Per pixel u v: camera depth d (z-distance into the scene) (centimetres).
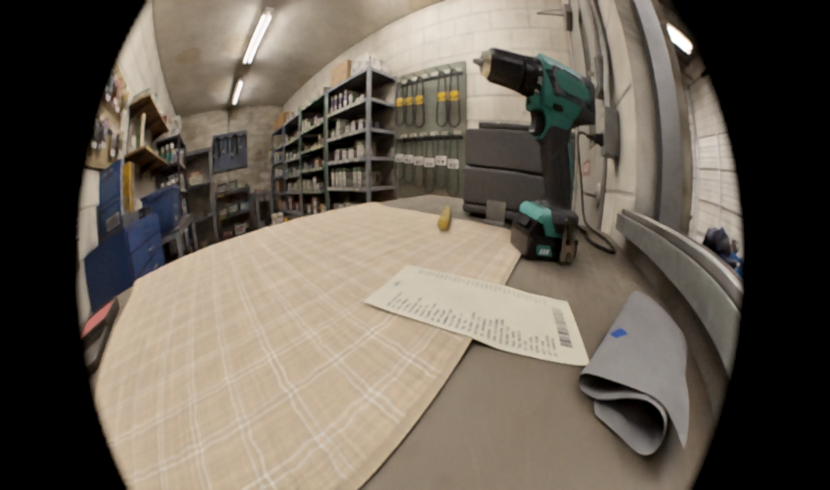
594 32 29.4
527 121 151.2
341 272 18.7
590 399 6.9
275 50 203.8
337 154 253.1
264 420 6.4
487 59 17.8
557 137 19.4
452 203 60.7
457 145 189.3
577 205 112.2
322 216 40.7
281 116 357.0
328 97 243.2
